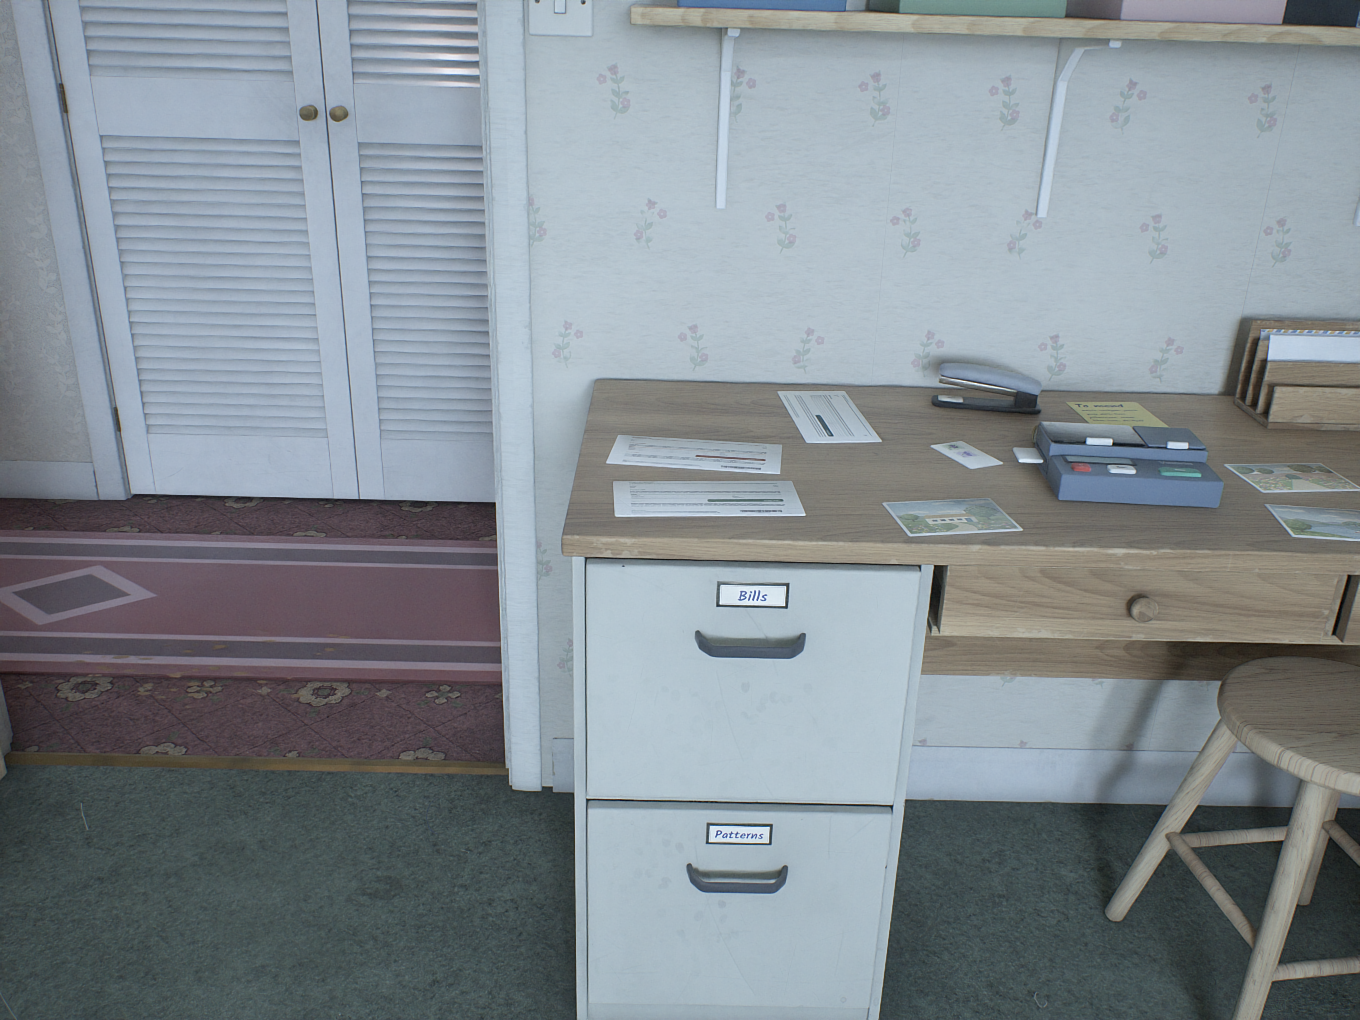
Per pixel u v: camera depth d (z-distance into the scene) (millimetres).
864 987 1548
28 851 1879
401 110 2775
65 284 2914
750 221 1690
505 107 1615
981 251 1708
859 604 1327
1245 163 1661
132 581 2710
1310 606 1319
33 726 2190
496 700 2312
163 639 2478
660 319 1745
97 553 2836
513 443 1806
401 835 1939
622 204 1680
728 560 1388
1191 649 1886
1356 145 1652
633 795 1428
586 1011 1582
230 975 1658
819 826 1447
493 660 2437
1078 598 1314
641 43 1597
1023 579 1305
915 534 1280
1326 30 1361
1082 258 1712
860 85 1619
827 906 1495
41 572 2739
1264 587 1310
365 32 2725
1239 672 1606
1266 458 1529
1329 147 1653
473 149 2823
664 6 1381
